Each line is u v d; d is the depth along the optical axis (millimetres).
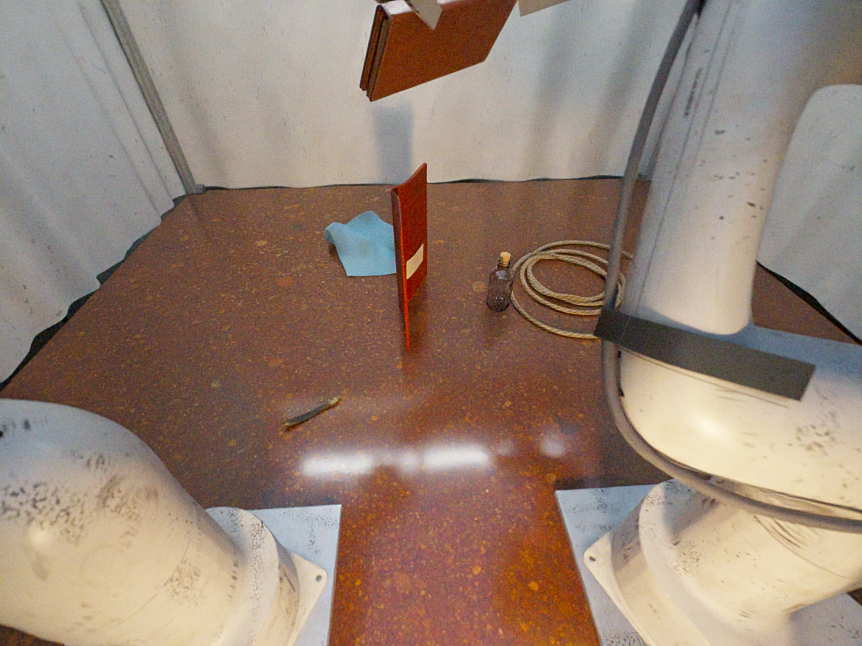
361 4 782
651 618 299
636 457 442
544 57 847
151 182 862
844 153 591
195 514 225
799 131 658
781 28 146
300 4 767
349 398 505
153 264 743
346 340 586
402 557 367
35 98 602
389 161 988
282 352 568
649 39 855
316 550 364
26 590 140
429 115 918
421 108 908
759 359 157
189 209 919
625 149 1014
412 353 565
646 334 178
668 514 312
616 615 326
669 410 174
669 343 168
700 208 162
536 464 436
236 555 271
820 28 145
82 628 172
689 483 181
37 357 562
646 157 1020
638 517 314
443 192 985
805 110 643
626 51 859
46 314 603
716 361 161
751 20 153
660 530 305
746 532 228
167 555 195
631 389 190
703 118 166
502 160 1006
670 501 323
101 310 641
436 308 641
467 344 578
